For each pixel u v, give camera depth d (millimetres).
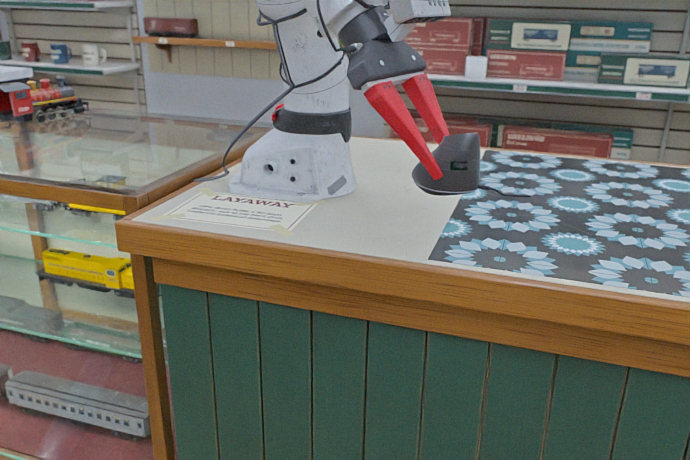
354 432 1001
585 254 851
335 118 1027
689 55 2462
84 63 3095
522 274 790
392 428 974
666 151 2606
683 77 2292
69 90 1479
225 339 1019
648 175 1219
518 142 2558
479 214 994
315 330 957
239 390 1048
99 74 2999
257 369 1020
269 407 1040
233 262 892
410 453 980
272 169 1058
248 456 1094
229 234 900
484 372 889
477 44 2594
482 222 960
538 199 1069
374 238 895
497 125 2683
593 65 2487
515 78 2476
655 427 836
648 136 2608
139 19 3180
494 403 901
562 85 2340
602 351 810
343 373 968
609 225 957
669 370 791
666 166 1284
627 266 816
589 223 964
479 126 2596
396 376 939
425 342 904
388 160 1295
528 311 776
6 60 3258
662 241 900
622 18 2491
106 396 1402
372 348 935
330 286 907
